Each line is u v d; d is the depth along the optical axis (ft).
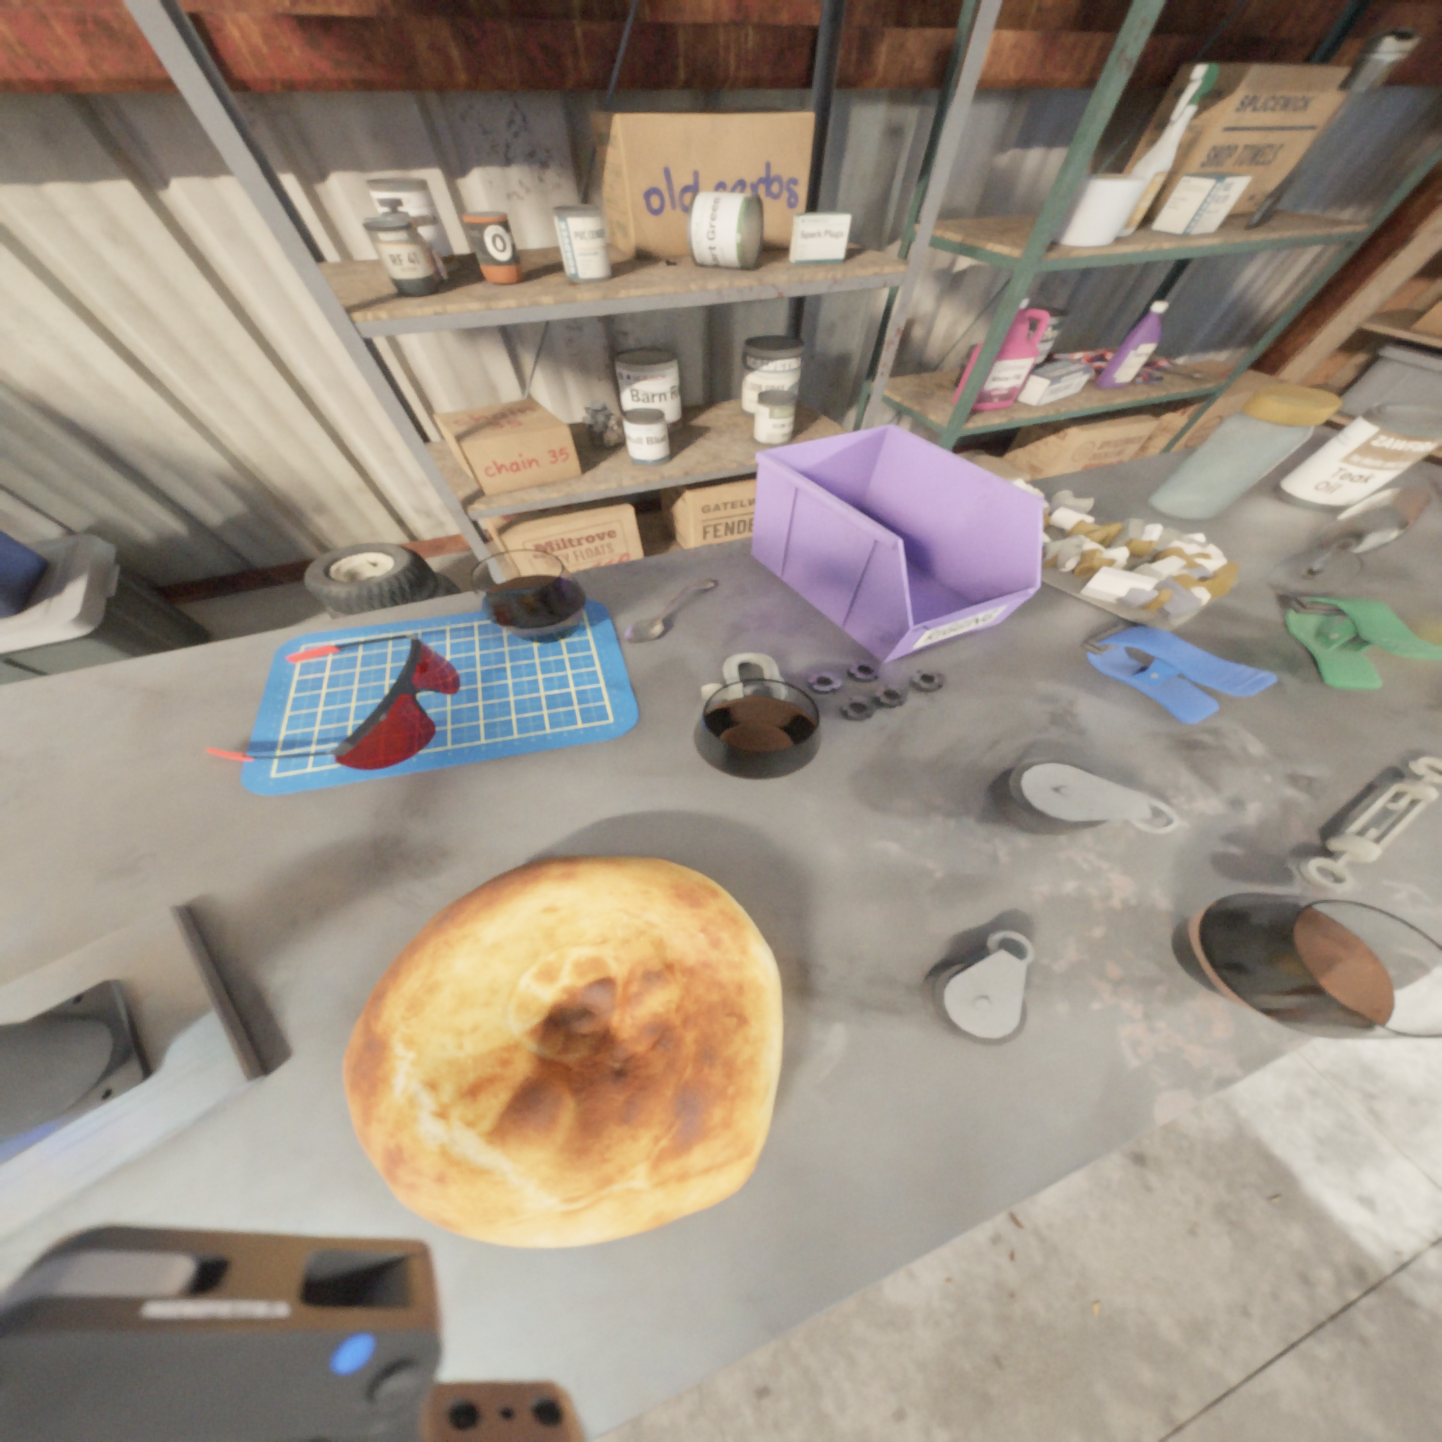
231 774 1.146
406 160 3.352
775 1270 0.681
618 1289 0.670
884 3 3.412
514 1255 0.688
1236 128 3.788
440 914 0.847
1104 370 5.119
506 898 0.840
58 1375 0.180
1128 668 1.323
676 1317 0.655
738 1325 0.651
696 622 1.463
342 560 4.536
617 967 0.853
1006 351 4.360
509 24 2.728
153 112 2.886
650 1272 0.679
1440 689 1.320
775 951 0.924
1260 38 3.868
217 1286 0.228
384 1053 0.703
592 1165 0.637
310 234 3.127
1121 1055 0.830
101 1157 0.722
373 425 4.672
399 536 5.746
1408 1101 2.889
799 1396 2.241
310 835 1.057
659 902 0.858
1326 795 1.127
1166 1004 0.876
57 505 4.411
